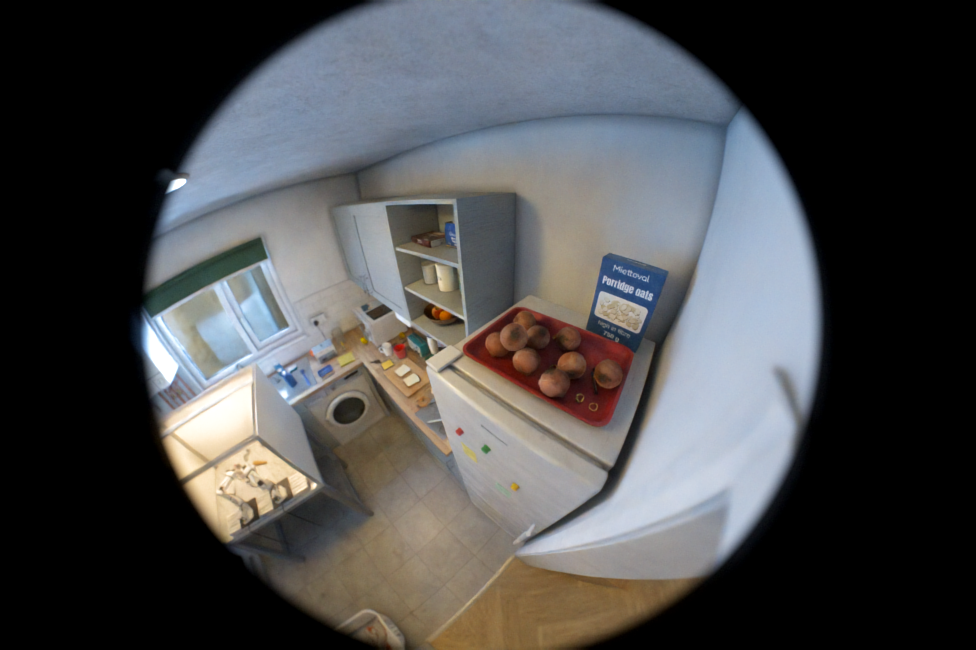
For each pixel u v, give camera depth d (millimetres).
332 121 424
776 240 117
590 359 634
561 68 269
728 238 271
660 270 524
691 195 452
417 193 1271
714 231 377
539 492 533
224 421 953
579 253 795
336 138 586
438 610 921
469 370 630
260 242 1329
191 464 692
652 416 406
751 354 132
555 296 961
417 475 1849
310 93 249
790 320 86
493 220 816
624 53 182
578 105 453
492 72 303
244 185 742
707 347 257
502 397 551
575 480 381
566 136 609
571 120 567
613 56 198
